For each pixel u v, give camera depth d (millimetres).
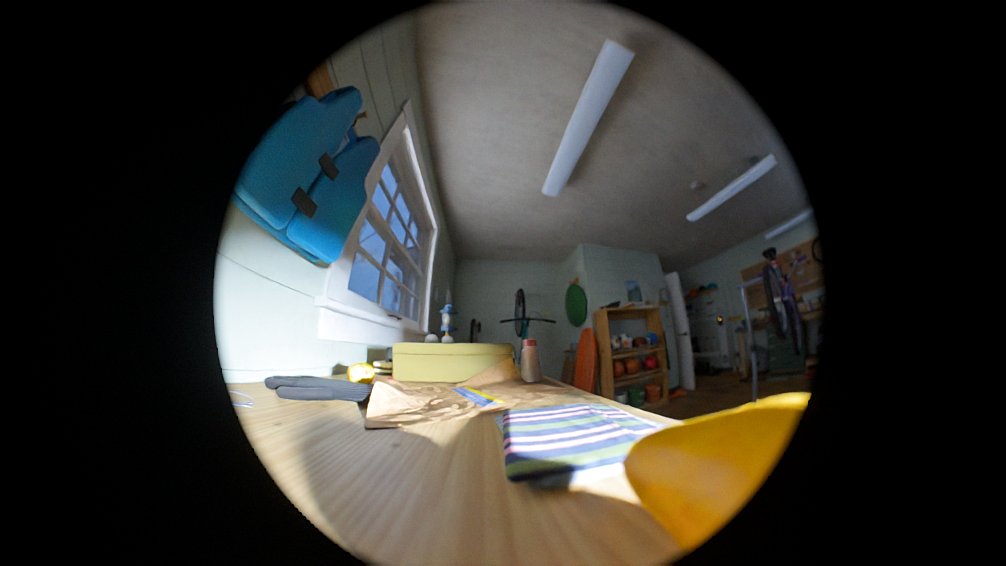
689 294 3650
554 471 93
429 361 445
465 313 2914
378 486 74
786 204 1182
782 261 1630
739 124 679
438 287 1936
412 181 1088
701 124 843
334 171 282
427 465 109
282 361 246
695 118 817
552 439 134
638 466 56
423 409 237
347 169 318
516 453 113
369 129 472
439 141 1159
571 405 219
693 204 1753
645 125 1001
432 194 1471
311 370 334
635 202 1866
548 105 953
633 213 2058
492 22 441
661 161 1290
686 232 2351
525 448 121
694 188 1471
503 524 61
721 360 2825
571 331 3091
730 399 1534
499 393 351
